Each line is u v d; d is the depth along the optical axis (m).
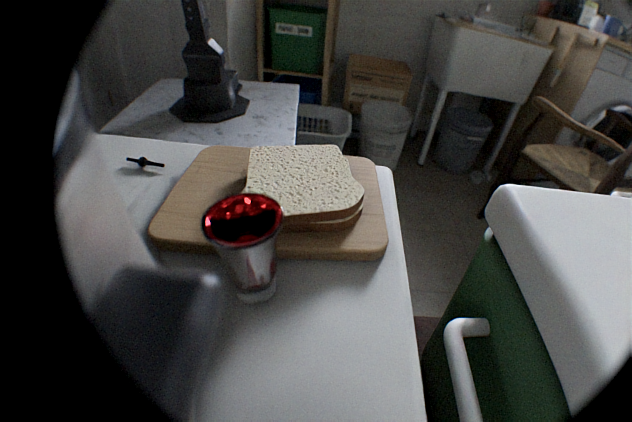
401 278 0.244
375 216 0.279
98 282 0.065
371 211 0.284
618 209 0.261
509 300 0.229
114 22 1.073
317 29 1.463
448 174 1.798
